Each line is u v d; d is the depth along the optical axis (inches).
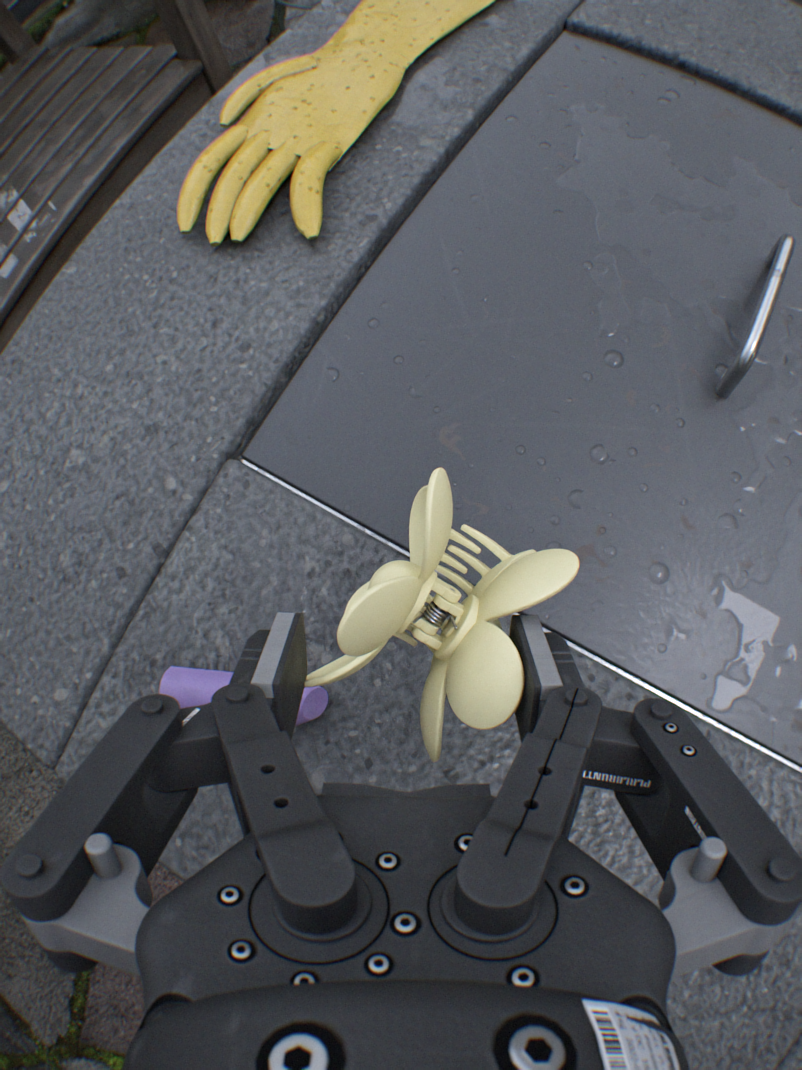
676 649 10.91
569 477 11.79
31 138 29.31
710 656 10.81
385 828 3.98
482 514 11.78
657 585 11.19
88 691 11.44
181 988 2.71
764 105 13.69
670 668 10.84
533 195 13.33
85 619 11.71
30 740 11.25
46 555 12.10
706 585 11.10
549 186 13.36
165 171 14.26
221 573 11.65
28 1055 31.98
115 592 11.77
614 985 2.80
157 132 29.23
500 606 6.65
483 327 12.64
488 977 2.91
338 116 13.49
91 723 11.23
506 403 12.22
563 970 2.93
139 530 12.01
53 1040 32.35
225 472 12.10
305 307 12.77
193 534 11.88
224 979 2.80
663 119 13.68
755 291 12.34
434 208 13.46
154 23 54.87
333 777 10.65
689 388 11.97
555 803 3.89
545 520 11.65
